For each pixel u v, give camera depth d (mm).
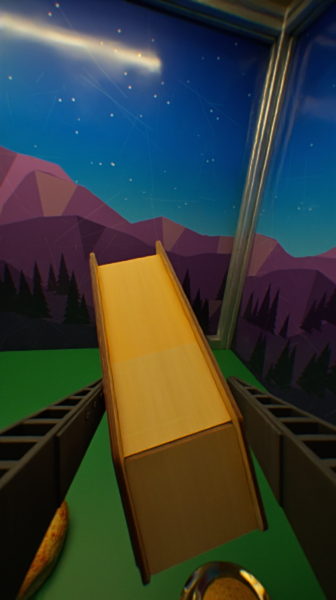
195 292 713
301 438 63
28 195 530
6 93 463
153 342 130
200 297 723
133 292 156
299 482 58
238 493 101
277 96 546
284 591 265
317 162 454
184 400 110
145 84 508
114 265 174
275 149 571
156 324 138
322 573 50
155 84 512
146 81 506
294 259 507
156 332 135
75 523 304
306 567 285
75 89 484
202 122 558
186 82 523
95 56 474
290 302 517
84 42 463
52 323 645
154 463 95
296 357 499
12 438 64
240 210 650
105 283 162
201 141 571
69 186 542
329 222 428
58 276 606
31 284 597
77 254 597
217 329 780
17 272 580
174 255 657
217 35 507
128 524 92
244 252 670
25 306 613
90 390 106
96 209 571
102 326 129
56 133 502
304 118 487
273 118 558
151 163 563
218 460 100
